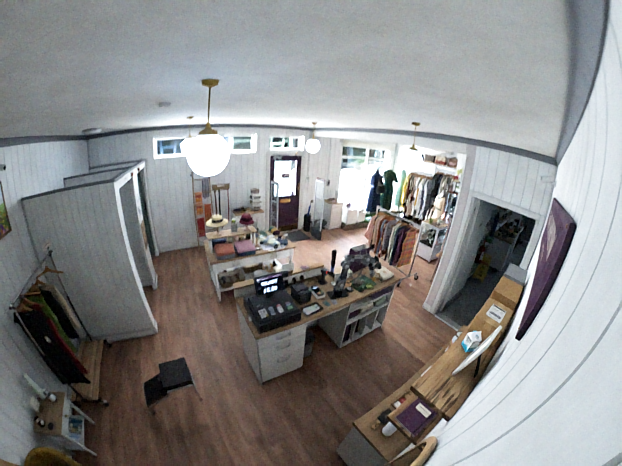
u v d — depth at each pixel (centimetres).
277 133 514.4
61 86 50.3
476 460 12.0
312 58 75.4
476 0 20.2
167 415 151.9
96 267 188.1
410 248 411.6
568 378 7.6
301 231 631.3
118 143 339.2
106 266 195.1
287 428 164.2
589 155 22.4
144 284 340.6
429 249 486.9
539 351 20.0
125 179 224.9
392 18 38.0
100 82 66.3
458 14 27.4
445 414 54.8
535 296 41.8
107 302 204.5
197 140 110.8
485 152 224.8
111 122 203.6
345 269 222.5
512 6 16.0
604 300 7.4
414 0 28.1
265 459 130.4
